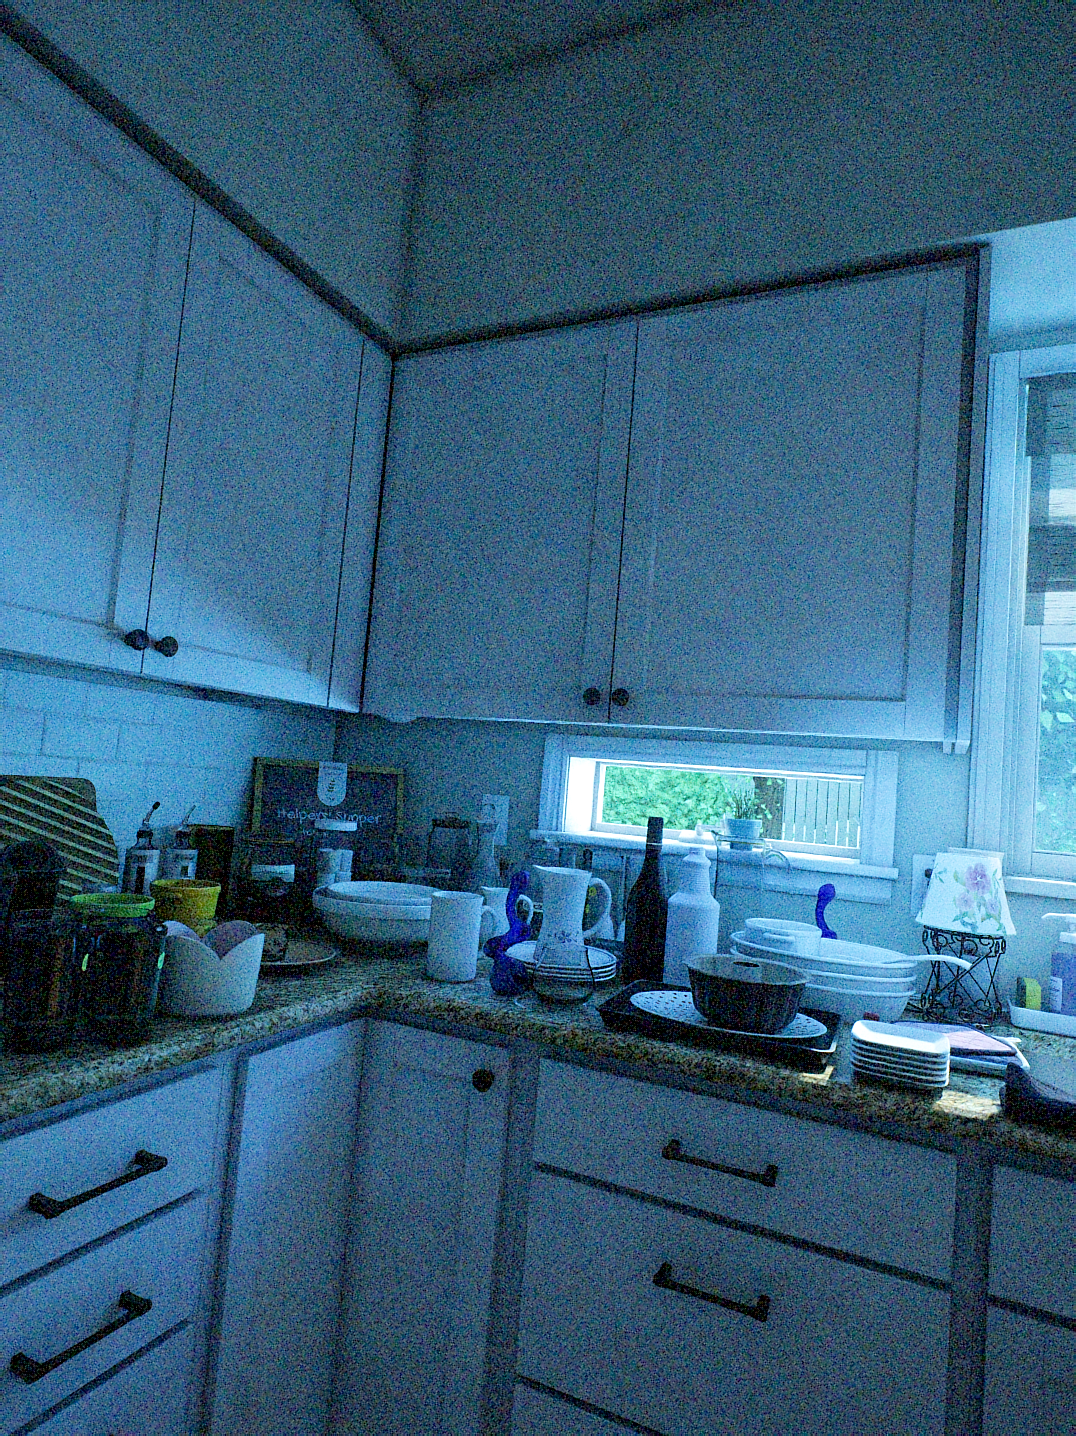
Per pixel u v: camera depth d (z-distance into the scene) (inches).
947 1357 39.23
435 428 71.76
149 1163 38.26
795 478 58.44
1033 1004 55.88
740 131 61.50
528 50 69.02
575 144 67.34
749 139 61.14
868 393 56.92
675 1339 44.42
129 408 51.18
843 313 57.89
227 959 44.03
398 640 71.25
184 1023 42.81
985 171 54.13
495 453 68.98
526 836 78.23
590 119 66.98
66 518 47.86
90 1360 37.37
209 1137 43.01
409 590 71.27
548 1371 47.13
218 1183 44.75
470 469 69.86
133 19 49.09
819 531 57.40
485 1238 49.49
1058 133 52.54
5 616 44.76
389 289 71.86
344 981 53.85
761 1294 42.85
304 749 84.51
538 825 77.09
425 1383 50.51
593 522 64.49
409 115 73.35
